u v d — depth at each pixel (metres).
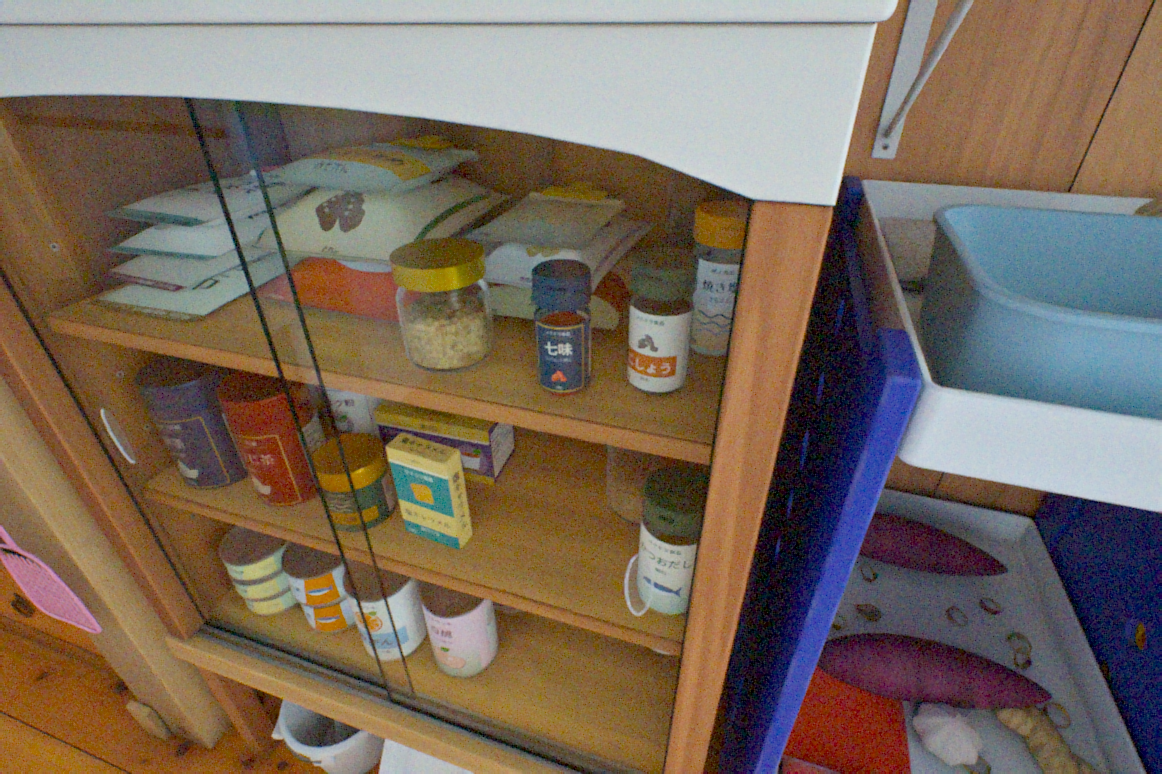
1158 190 0.481
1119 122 0.467
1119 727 0.467
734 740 0.654
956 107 0.495
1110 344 0.224
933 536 0.618
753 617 0.691
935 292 0.326
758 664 0.547
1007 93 0.480
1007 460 0.240
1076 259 0.342
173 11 0.255
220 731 0.873
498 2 0.211
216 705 0.857
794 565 0.425
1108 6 0.435
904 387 0.238
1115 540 0.523
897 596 0.614
